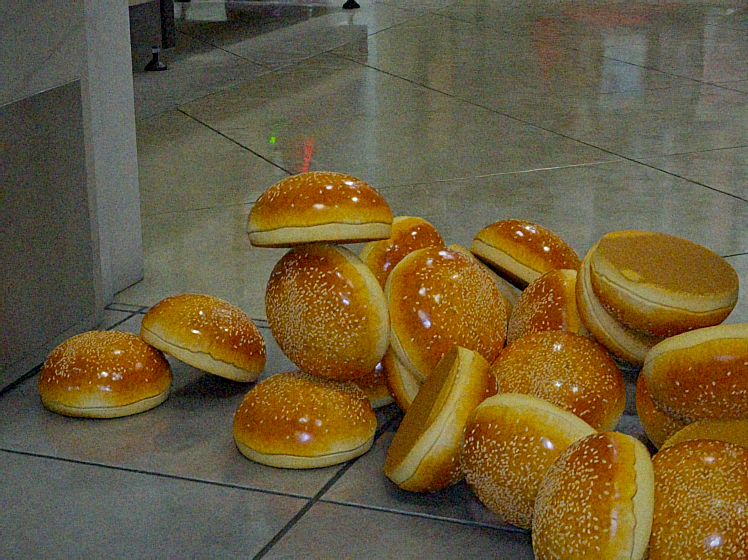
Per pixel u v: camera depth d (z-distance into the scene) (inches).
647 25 133.75
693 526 35.66
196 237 68.96
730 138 88.13
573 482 35.12
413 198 75.41
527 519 39.35
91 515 41.84
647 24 134.36
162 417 48.54
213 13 144.94
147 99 102.10
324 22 137.96
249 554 39.55
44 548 39.99
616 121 93.24
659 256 44.41
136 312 58.94
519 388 44.44
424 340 44.30
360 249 66.79
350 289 43.83
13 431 47.58
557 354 44.80
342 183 44.11
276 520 41.42
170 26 112.42
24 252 50.63
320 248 44.64
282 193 44.00
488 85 105.80
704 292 42.85
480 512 41.75
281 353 54.13
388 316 44.54
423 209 73.32
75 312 54.37
